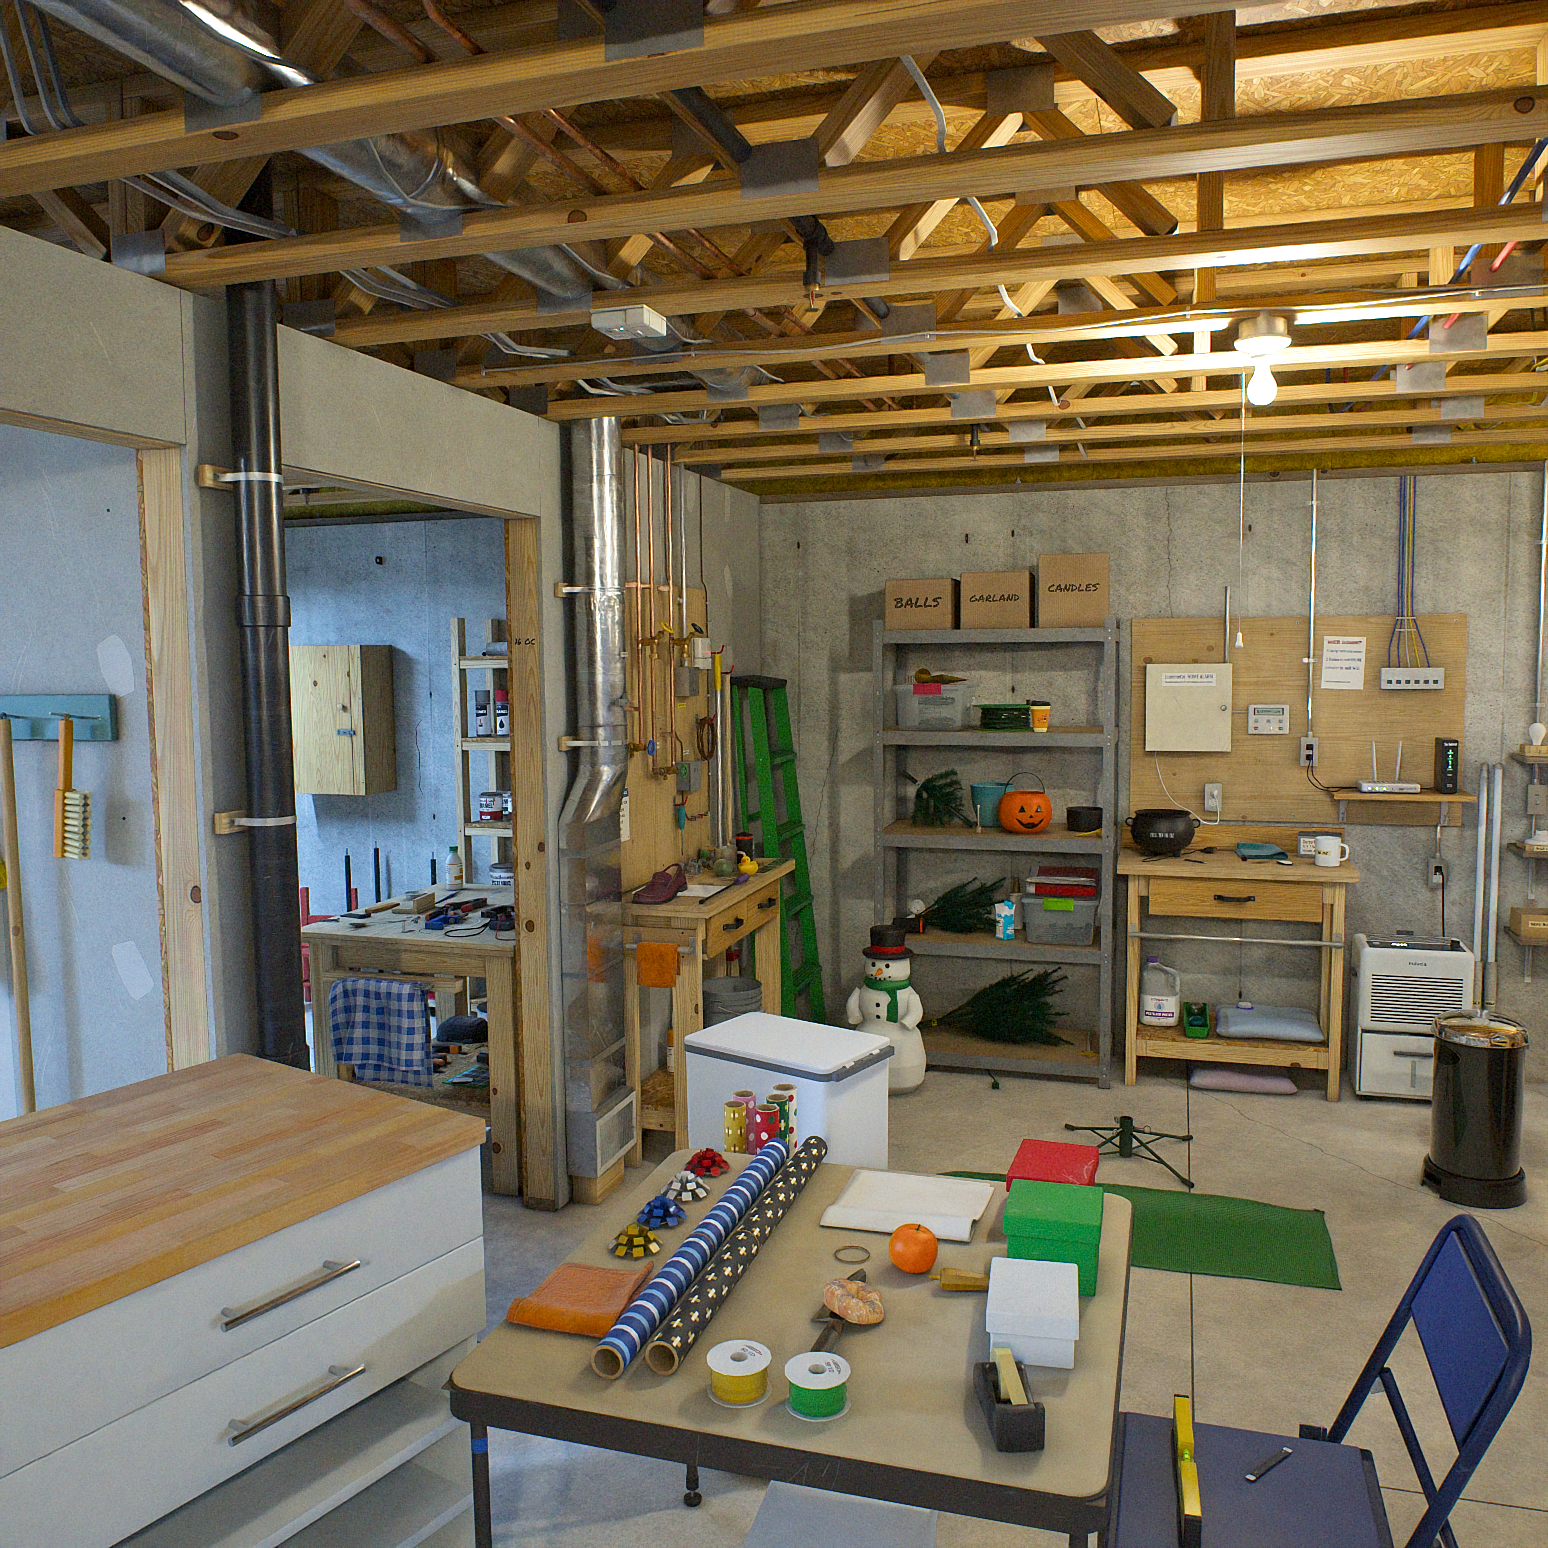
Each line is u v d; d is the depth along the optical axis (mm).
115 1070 2588
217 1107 2102
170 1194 1758
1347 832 4991
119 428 2197
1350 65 2183
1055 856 5333
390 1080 3992
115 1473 1557
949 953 5020
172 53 1487
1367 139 1706
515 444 3524
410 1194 1936
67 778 2486
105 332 2163
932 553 5379
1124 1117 4235
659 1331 1731
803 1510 2211
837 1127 2816
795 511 5538
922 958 5537
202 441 2388
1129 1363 2990
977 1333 1793
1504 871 4837
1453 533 4793
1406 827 4926
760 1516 2196
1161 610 5128
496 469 3428
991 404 3762
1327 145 1727
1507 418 3818
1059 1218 1897
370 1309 1879
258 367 2385
